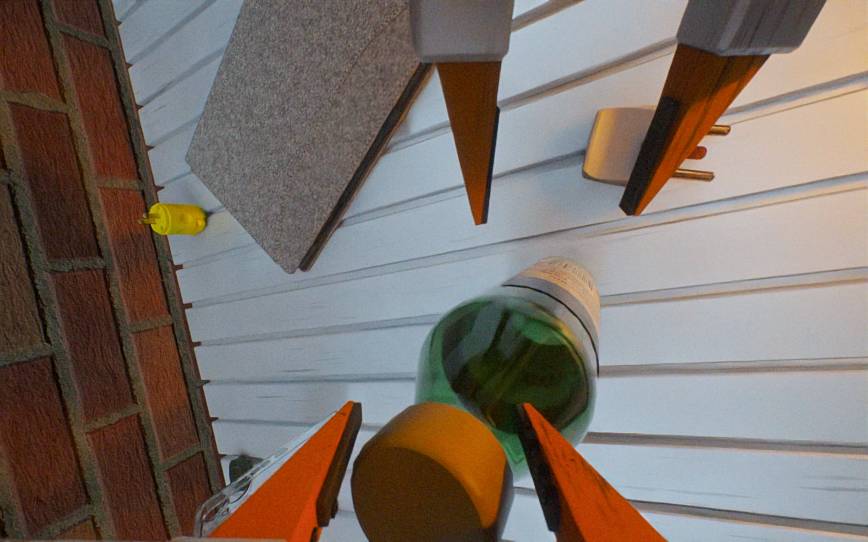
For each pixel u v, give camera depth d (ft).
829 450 0.820
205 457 2.063
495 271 1.073
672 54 0.827
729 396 0.871
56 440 1.538
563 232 1.015
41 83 1.639
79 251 1.683
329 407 1.435
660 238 0.886
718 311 0.857
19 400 1.458
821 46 0.725
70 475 1.562
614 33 0.868
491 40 0.231
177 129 1.607
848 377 0.777
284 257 1.313
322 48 1.117
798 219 0.775
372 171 1.203
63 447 1.554
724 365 0.900
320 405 1.455
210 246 1.606
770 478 0.860
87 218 1.725
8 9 1.574
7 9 1.571
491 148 0.299
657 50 0.869
